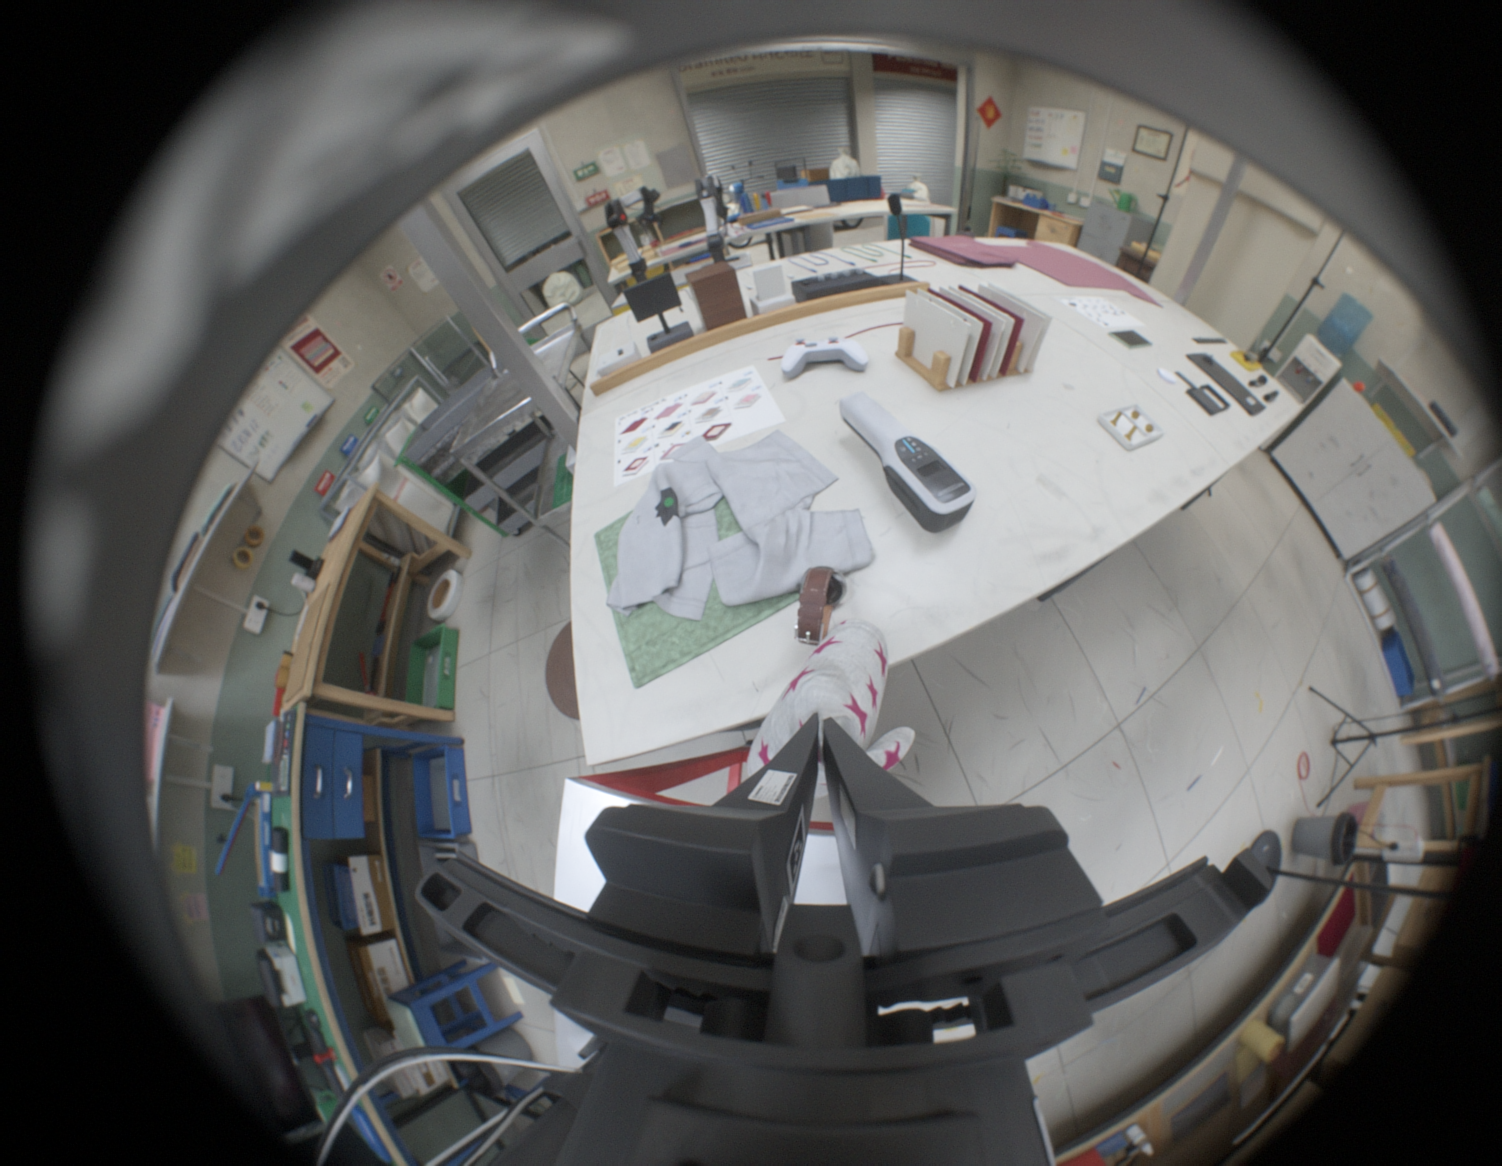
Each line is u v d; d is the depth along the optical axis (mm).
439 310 1695
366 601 1198
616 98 902
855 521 378
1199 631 766
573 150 1156
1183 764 608
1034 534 332
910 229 1949
